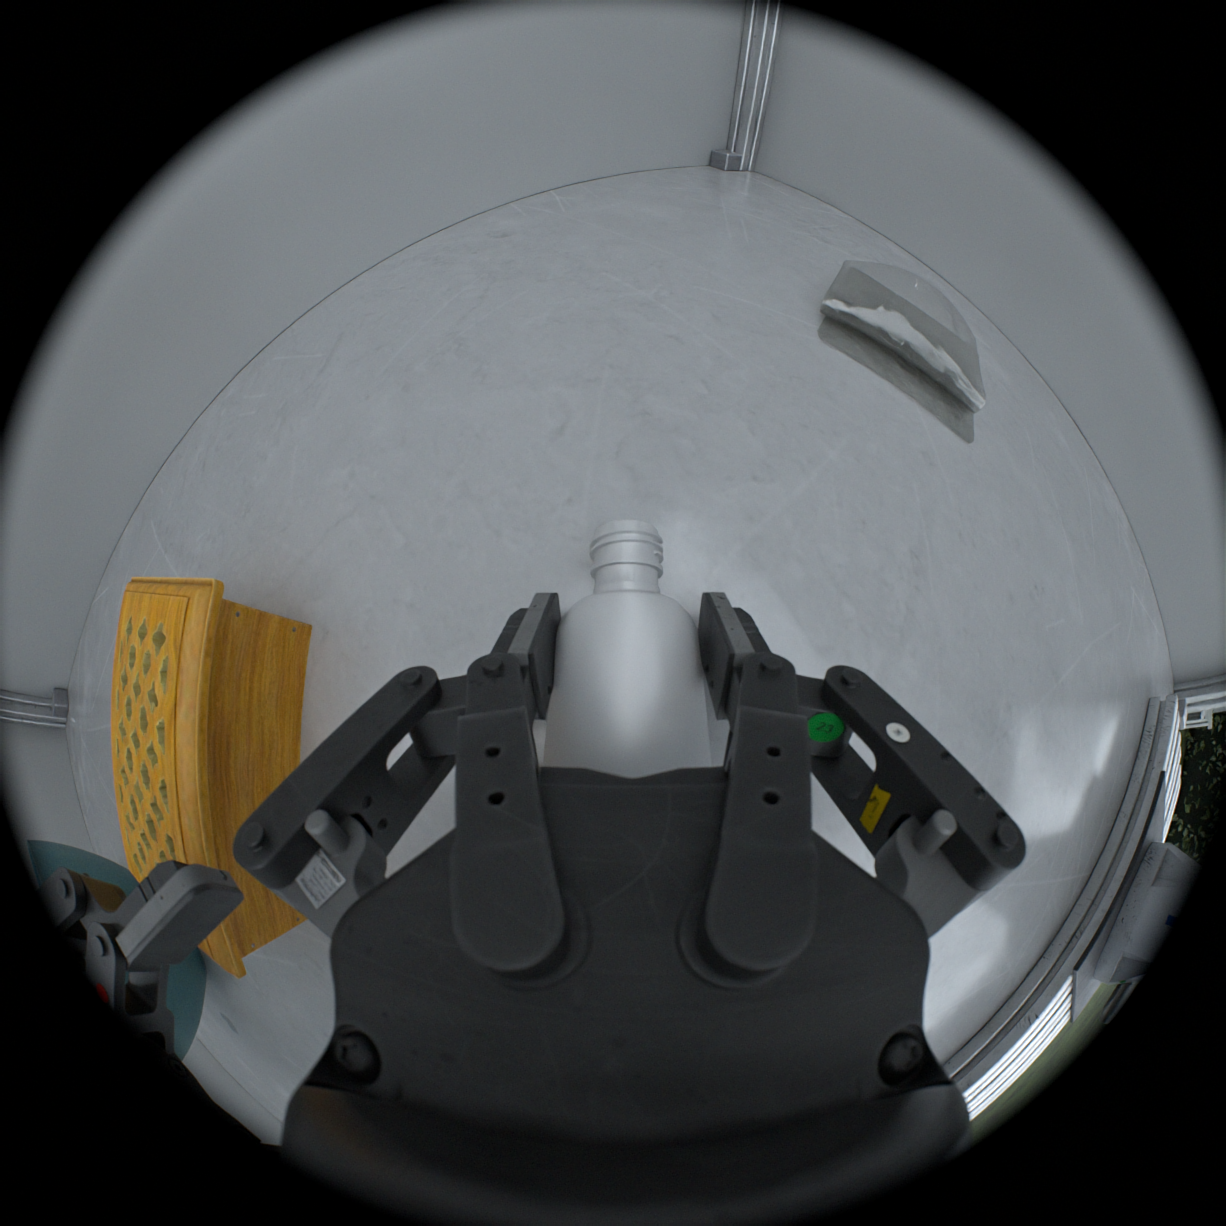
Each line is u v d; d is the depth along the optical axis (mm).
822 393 156
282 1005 91
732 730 89
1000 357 177
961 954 95
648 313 168
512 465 148
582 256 184
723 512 142
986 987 83
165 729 65
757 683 76
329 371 170
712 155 229
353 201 132
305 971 100
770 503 143
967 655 129
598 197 212
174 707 67
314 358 175
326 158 80
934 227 159
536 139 158
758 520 142
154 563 149
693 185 223
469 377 160
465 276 183
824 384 157
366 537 144
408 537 143
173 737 65
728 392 155
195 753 69
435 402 158
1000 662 127
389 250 196
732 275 178
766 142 196
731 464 147
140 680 68
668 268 179
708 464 147
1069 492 149
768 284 177
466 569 139
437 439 153
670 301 170
